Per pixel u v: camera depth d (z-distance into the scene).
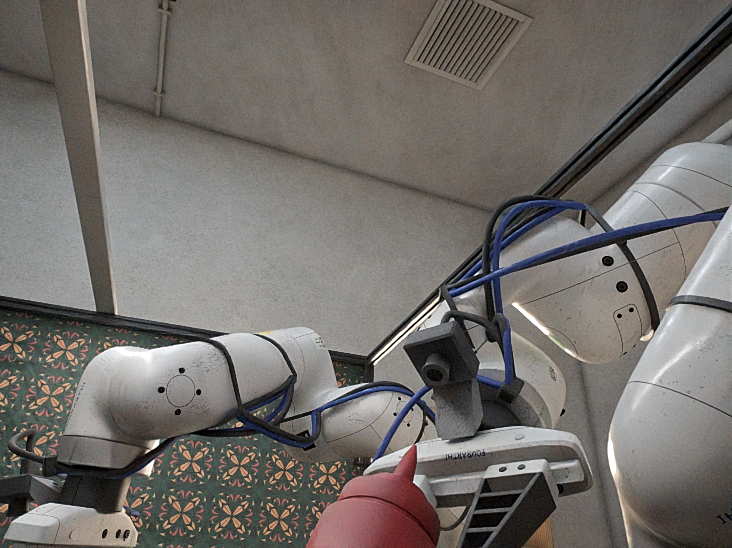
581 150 0.619
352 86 2.257
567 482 0.278
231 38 2.075
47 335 1.027
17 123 2.156
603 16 1.943
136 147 2.313
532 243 0.397
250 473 1.039
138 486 0.963
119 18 2.016
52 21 0.502
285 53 2.126
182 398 0.429
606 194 2.796
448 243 2.749
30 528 0.367
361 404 0.568
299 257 2.369
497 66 2.136
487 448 0.302
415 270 2.585
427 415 0.629
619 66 2.126
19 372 0.982
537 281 0.394
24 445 0.932
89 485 0.422
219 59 2.161
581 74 2.165
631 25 1.970
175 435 0.440
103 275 0.932
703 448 0.234
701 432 0.236
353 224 2.571
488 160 2.623
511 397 0.336
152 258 2.109
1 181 2.023
